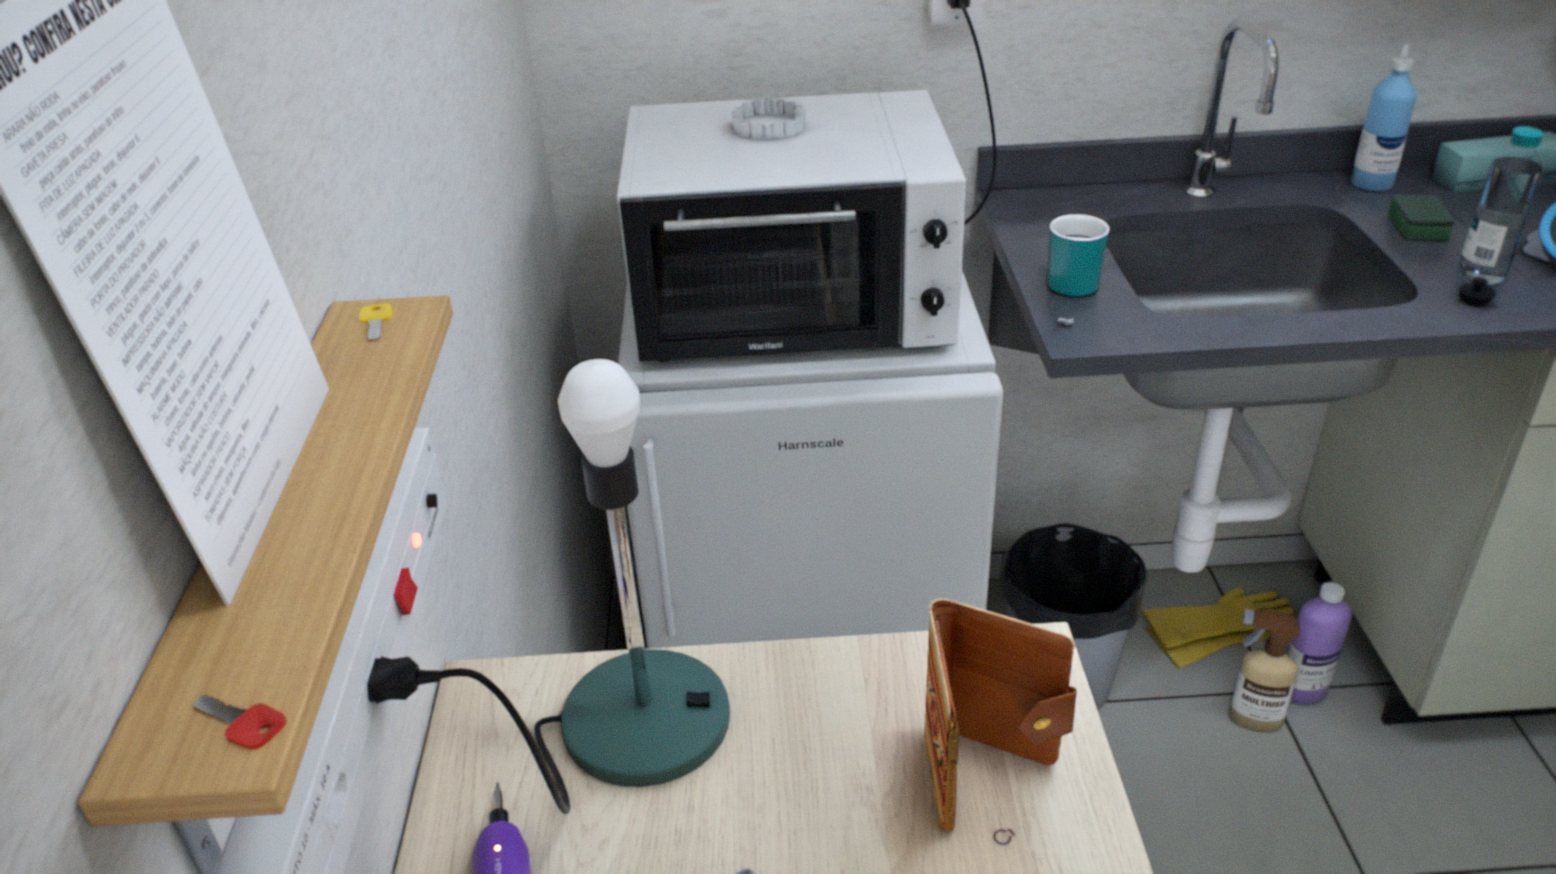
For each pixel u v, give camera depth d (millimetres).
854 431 1654
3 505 511
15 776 508
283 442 740
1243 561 2557
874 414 1639
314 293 891
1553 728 2181
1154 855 2002
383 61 1101
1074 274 1703
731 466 1678
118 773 559
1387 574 2157
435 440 1200
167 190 645
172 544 655
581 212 2042
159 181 638
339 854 762
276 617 640
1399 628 2127
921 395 1629
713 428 1640
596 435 885
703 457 1667
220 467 660
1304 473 2436
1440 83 1983
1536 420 1733
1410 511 2068
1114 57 1933
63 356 562
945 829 979
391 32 1132
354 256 987
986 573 1816
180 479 618
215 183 700
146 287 611
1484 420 1842
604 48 1887
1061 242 1686
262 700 593
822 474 1693
